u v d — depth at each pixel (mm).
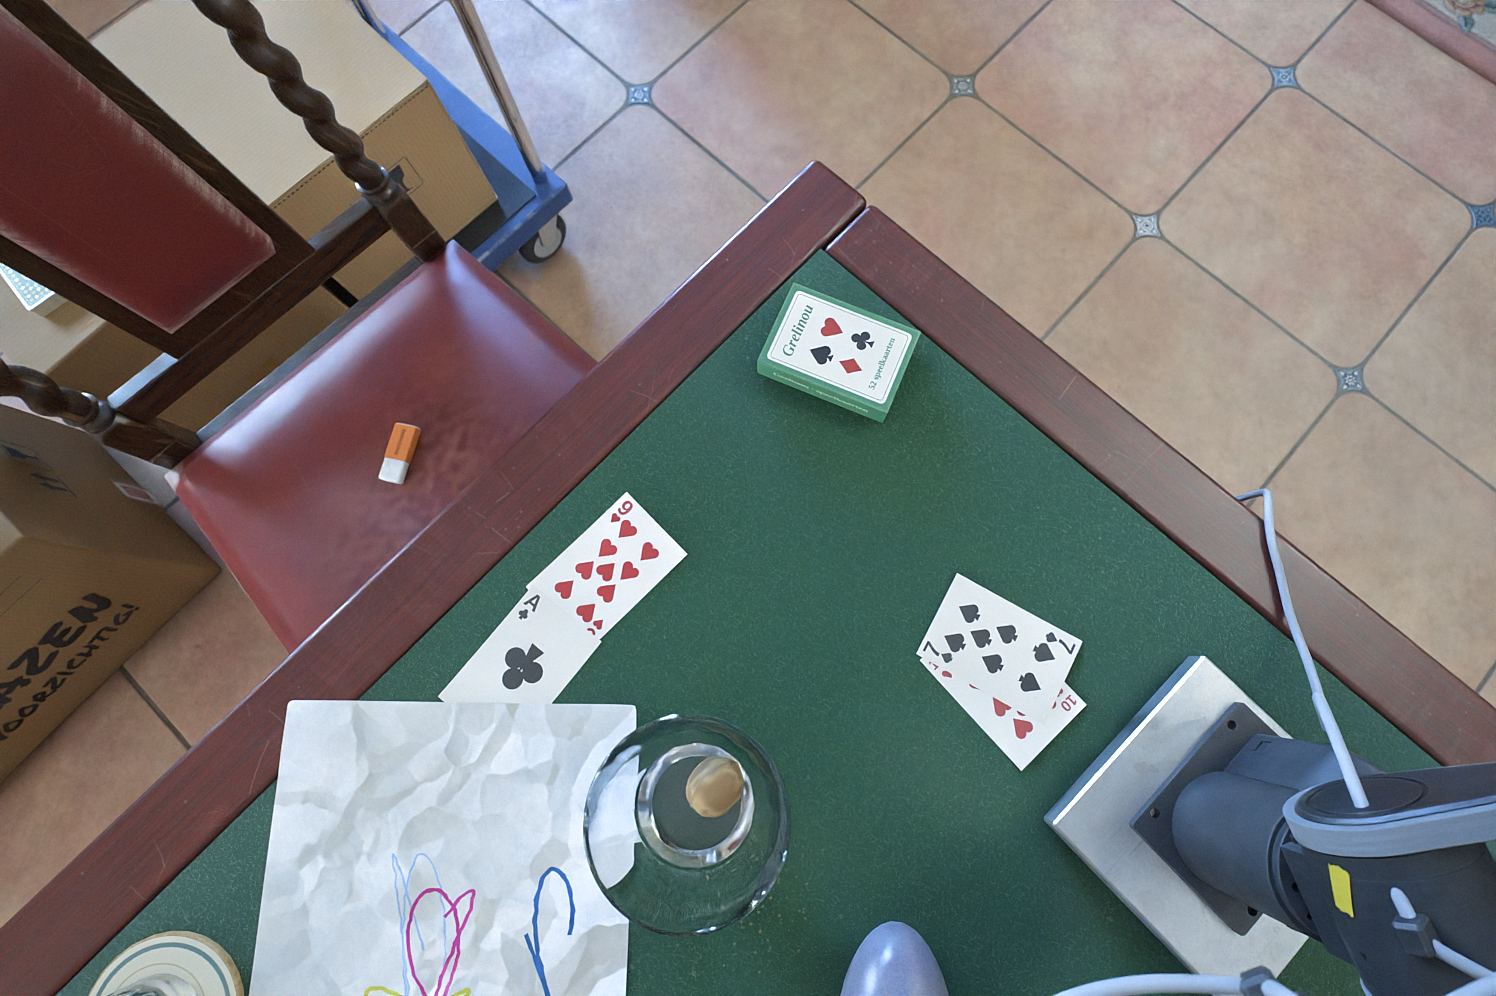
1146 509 464
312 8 930
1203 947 393
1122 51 1406
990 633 446
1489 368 1263
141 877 417
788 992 404
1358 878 275
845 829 423
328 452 742
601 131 1368
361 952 408
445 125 975
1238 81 1391
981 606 449
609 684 440
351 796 426
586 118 1374
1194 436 1237
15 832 1101
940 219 1327
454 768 429
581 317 1285
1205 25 1419
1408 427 1240
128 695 1145
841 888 416
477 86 1389
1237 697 421
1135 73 1395
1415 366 1264
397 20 1422
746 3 1431
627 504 462
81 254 565
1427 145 1360
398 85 905
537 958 407
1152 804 404
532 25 1420
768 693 439
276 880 416
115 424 686
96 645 1079
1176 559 457
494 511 463
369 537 721
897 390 481
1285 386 1256
